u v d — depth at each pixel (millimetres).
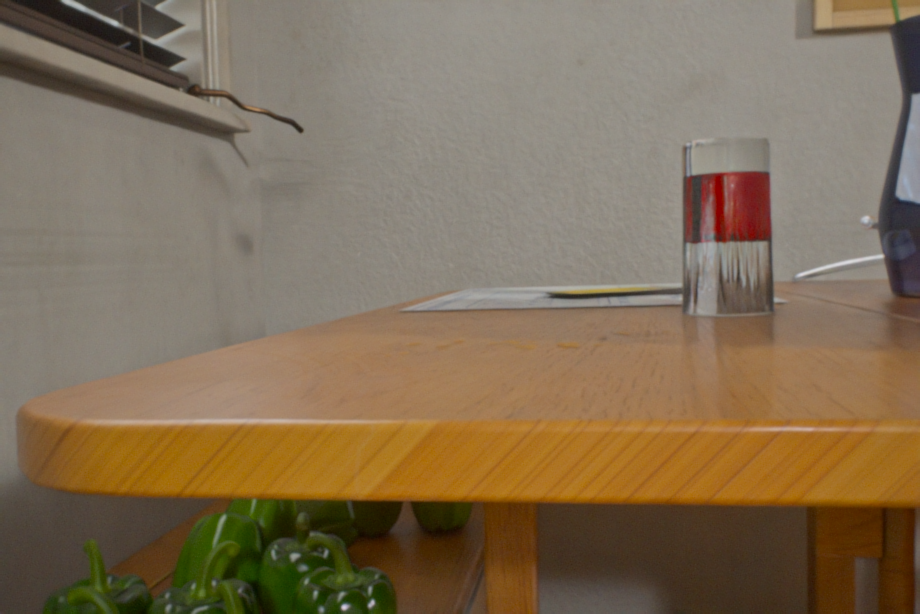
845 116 1298
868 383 274
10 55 798
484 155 1385
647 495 226
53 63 844
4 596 817
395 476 237
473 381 305
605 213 1361
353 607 657
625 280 1362
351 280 1431
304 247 1440
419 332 511
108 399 290
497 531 710
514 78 1371
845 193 1304
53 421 258
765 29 1309
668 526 1373
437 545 1032
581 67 1354
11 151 838
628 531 1383
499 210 1386
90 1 1062
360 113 1413
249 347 453
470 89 1383
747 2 1311
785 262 1323
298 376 333
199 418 249
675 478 225
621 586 1390
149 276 1087
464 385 297
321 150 1426
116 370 1010
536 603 710
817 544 675
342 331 536
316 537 696
